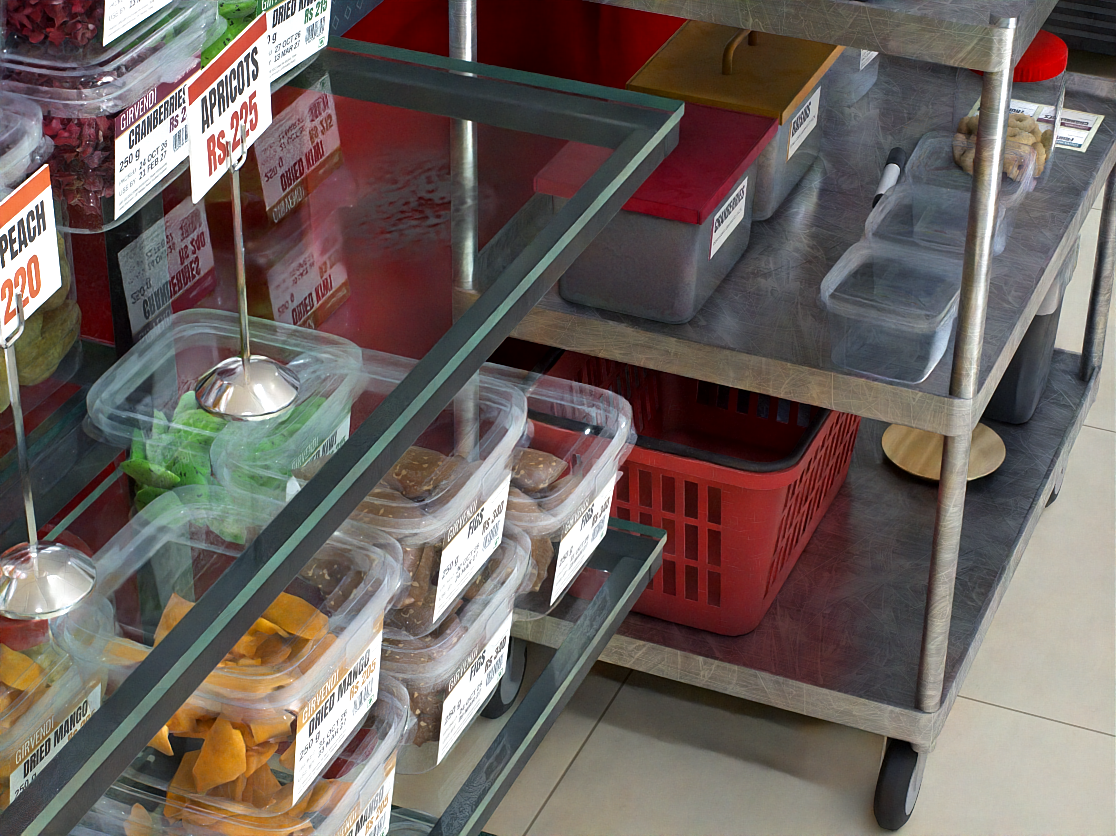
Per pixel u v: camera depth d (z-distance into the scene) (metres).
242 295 0.946
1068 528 2.981
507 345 2.794
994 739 2.646
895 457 2.819
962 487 2.274
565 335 2.354
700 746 2.631
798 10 2.095
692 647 2.528
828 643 2.536
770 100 2.480
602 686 2.716
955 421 2.232
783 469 2.388
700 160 2.365
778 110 2.461
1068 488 3.054
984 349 2.338
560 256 1.094
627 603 1.303
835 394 2.267
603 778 2.586
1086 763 2.614
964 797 2.566
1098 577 2.897
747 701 2.696
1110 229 2.867
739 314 2.388
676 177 2.334
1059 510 3.014
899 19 2.062
